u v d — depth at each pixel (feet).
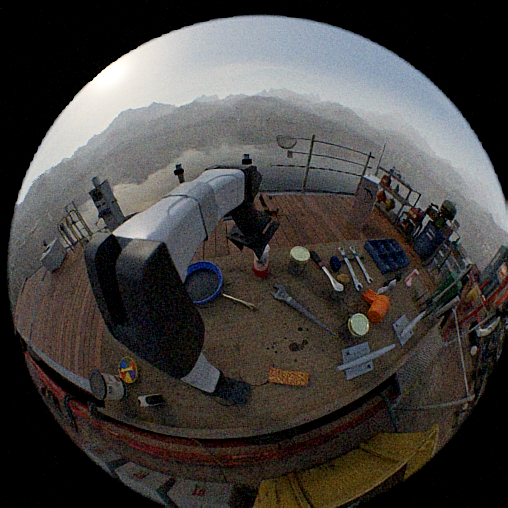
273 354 1.444
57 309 3.124
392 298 1.824
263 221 1.254
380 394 2.747
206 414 1.021
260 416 1.053
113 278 0.280
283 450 2.118
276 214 7.274
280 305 1.772
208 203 0.468
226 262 2.113
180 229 0.352
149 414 0.877
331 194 9.229
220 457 1.895
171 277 0.272
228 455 2.032
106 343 1.245
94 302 3.997
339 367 1.122
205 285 1.867
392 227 7.713
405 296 1.837
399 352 1.334
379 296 1.637
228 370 1.327
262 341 1.523
